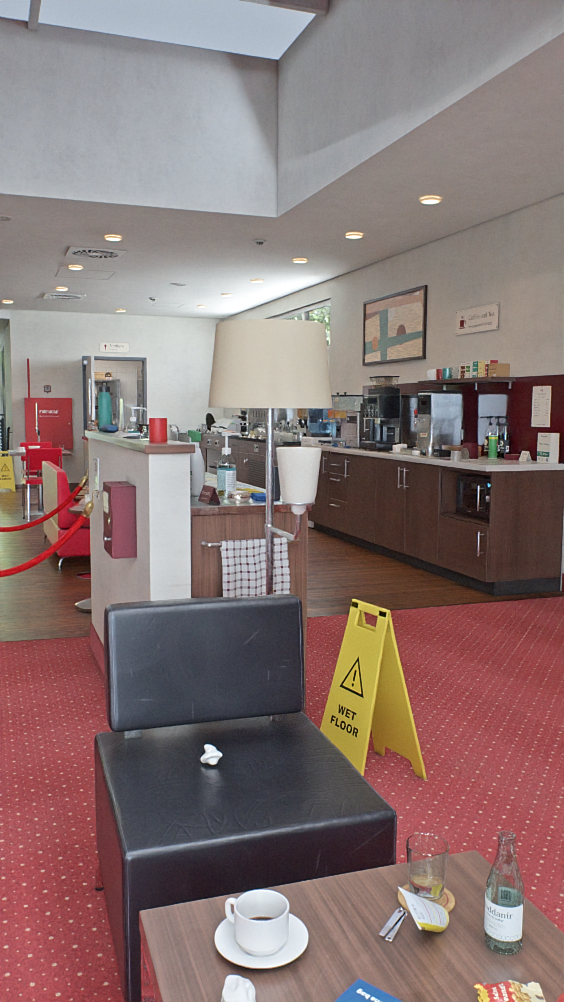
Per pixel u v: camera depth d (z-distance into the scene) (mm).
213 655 2131
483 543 5669
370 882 1457
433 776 2886
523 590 5765
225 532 2920
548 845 2432
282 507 2972
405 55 4490
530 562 5761
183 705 2107
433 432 6793
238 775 1916
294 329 2366
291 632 2196
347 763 1973
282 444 9359
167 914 1362
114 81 5988
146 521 2806
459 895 1420
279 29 5867
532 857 2366
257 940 1239
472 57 3888
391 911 1374
